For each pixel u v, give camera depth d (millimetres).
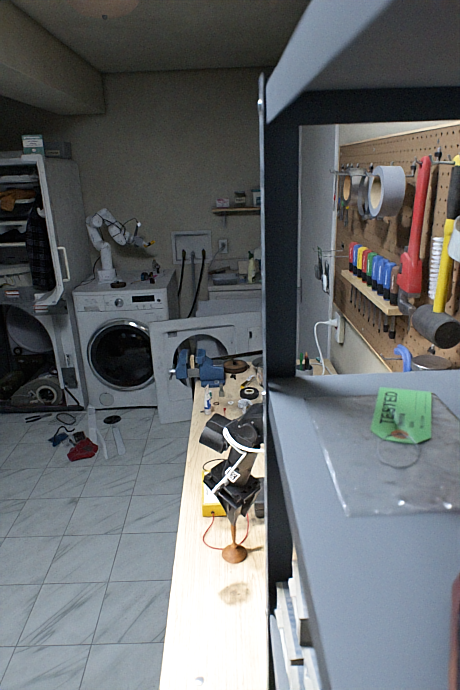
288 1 2202
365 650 219
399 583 254
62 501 2679
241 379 1995
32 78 2272
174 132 3775
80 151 3816
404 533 288
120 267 4155
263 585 1005
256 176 3901
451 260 796
